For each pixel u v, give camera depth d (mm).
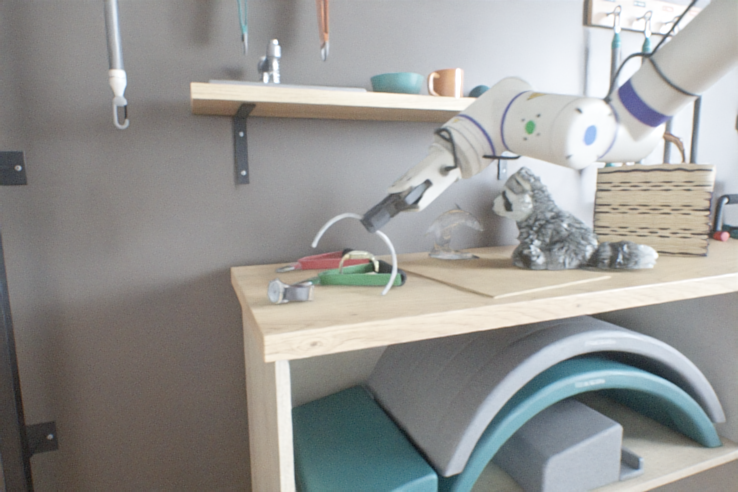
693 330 1145
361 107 928
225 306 1056
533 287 780
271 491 756
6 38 853
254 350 863
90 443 989
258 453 917
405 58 1139
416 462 806
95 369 975
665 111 658
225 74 996
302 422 995
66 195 918
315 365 1127
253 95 832
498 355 865
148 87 946
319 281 827
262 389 783
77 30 891
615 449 918
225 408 1085
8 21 851
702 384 1000
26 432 877
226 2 979
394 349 1099
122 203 955
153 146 963
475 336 958
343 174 1119
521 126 684
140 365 1006
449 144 748
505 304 695
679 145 1074
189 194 999
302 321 624
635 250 912
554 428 940
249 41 1005
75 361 959
